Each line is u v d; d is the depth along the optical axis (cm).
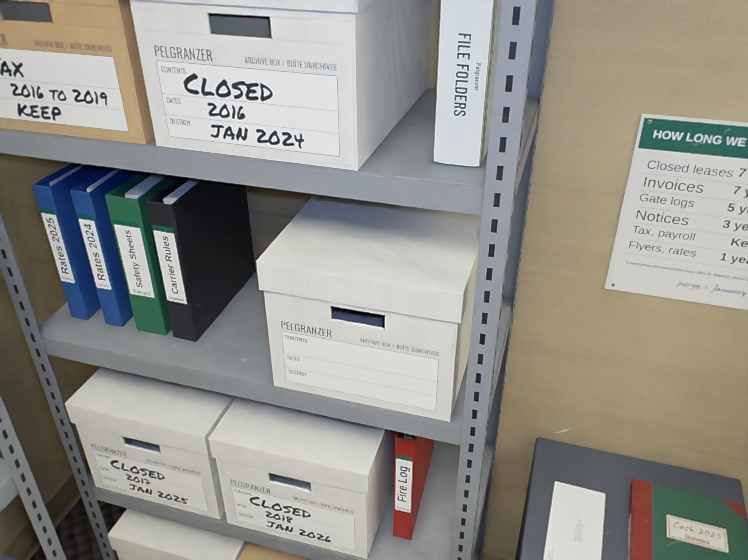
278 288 106.9
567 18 112.0
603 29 111.2
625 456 152.9
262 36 99.5
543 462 151.5
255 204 150.6
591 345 143.5
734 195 118.3
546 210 130.7
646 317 136.2
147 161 101.7
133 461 145.2
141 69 97.2
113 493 153.6
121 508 214.4
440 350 104.5
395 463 131.3
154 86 95.3
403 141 101.6
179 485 144.8
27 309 128.0
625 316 137.5
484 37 83.5
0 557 149.3
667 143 117.1
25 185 168.6
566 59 115.3
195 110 95.2
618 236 128.6
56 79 99.5
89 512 160.6
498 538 184.3
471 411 107.9
